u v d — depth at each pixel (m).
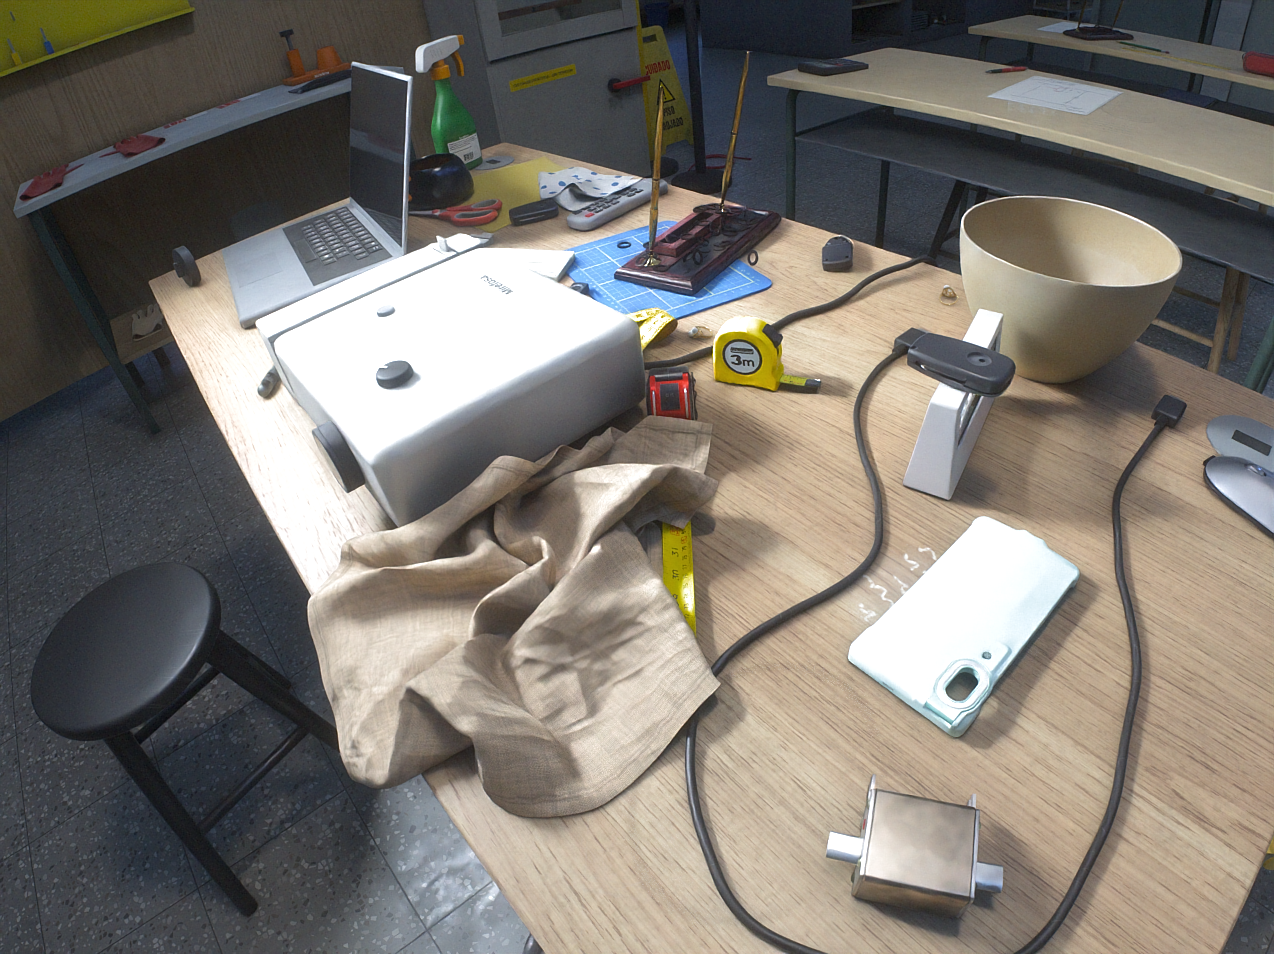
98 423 2.184
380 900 0.991
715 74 5.014
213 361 0.771
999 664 0.366
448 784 0.365
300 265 0.917
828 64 1.533
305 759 1.188
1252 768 0.306
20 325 2.028
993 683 0.357
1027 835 0.307
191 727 1.253
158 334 2.017
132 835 1.084
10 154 1.790
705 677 0.382
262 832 1.085
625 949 0.294
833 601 0.429
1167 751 0.324
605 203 0.942
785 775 0.350
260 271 0.924
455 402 0.475
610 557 0.435
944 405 0.436
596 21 2.476
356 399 0.494
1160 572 0.410
